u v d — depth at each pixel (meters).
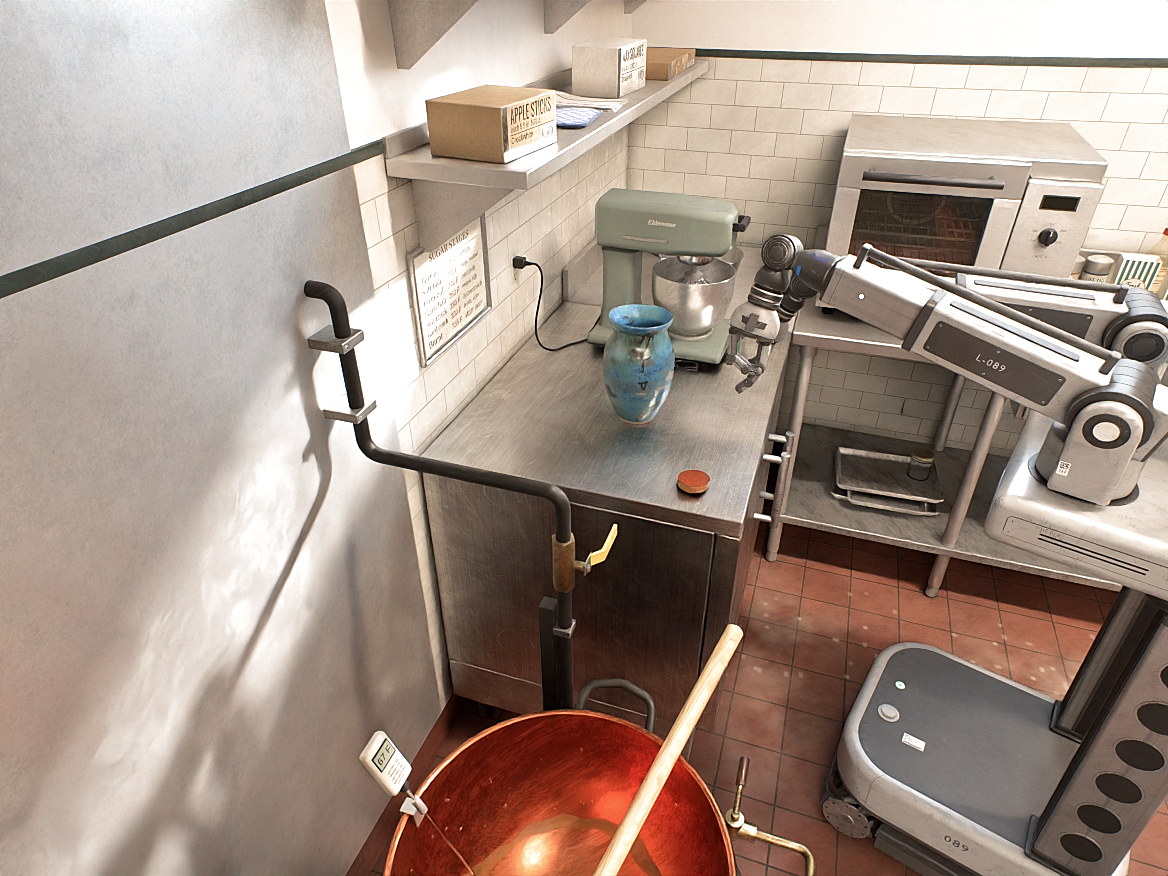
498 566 1.700
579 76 1.837
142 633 0.986
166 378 0.948
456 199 1.388
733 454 1.609
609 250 1.947
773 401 1.802
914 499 2.496
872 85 2.371
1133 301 1.343
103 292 0.848
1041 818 1.559
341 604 1.422
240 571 1.140
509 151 1.281
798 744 2.038
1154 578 1.083
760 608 2.454
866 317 1.256
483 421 1.718
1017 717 1.812
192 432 1.002
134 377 0.904
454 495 1.627
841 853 1.799
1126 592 1.560
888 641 2.343
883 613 2.441
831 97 2.423
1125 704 1.286
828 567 2.620
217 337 1.014
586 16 2.100
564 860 1.320
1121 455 1.076
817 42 2.359
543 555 1.635
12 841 0.871
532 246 2.015
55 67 0.761
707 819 1.165
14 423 0.782
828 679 2.219
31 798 0.883
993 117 2.316
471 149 1.287
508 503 1.587
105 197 0.831
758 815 1.872
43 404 0.806
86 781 0.949
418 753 1.895
